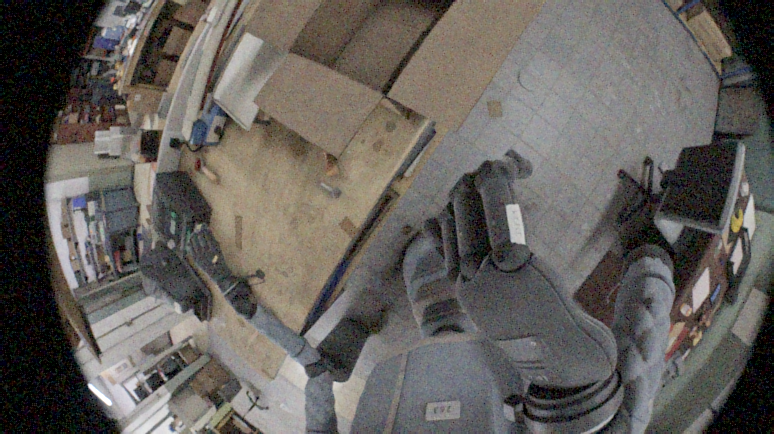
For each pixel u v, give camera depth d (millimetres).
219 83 430
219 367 2326
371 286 1510
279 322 515
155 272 520
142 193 2158
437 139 1032
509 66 1130
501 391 331
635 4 753
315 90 305
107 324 610
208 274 406
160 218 502
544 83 1109
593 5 886
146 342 1036
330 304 1291
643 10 743
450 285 134
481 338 485
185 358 2087
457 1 251
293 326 592
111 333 603
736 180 235
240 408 2734
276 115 306
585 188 1166
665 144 966
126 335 765
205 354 2307
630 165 1071
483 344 466
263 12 255
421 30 397
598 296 1040
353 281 1528
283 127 489
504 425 258
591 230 1196
